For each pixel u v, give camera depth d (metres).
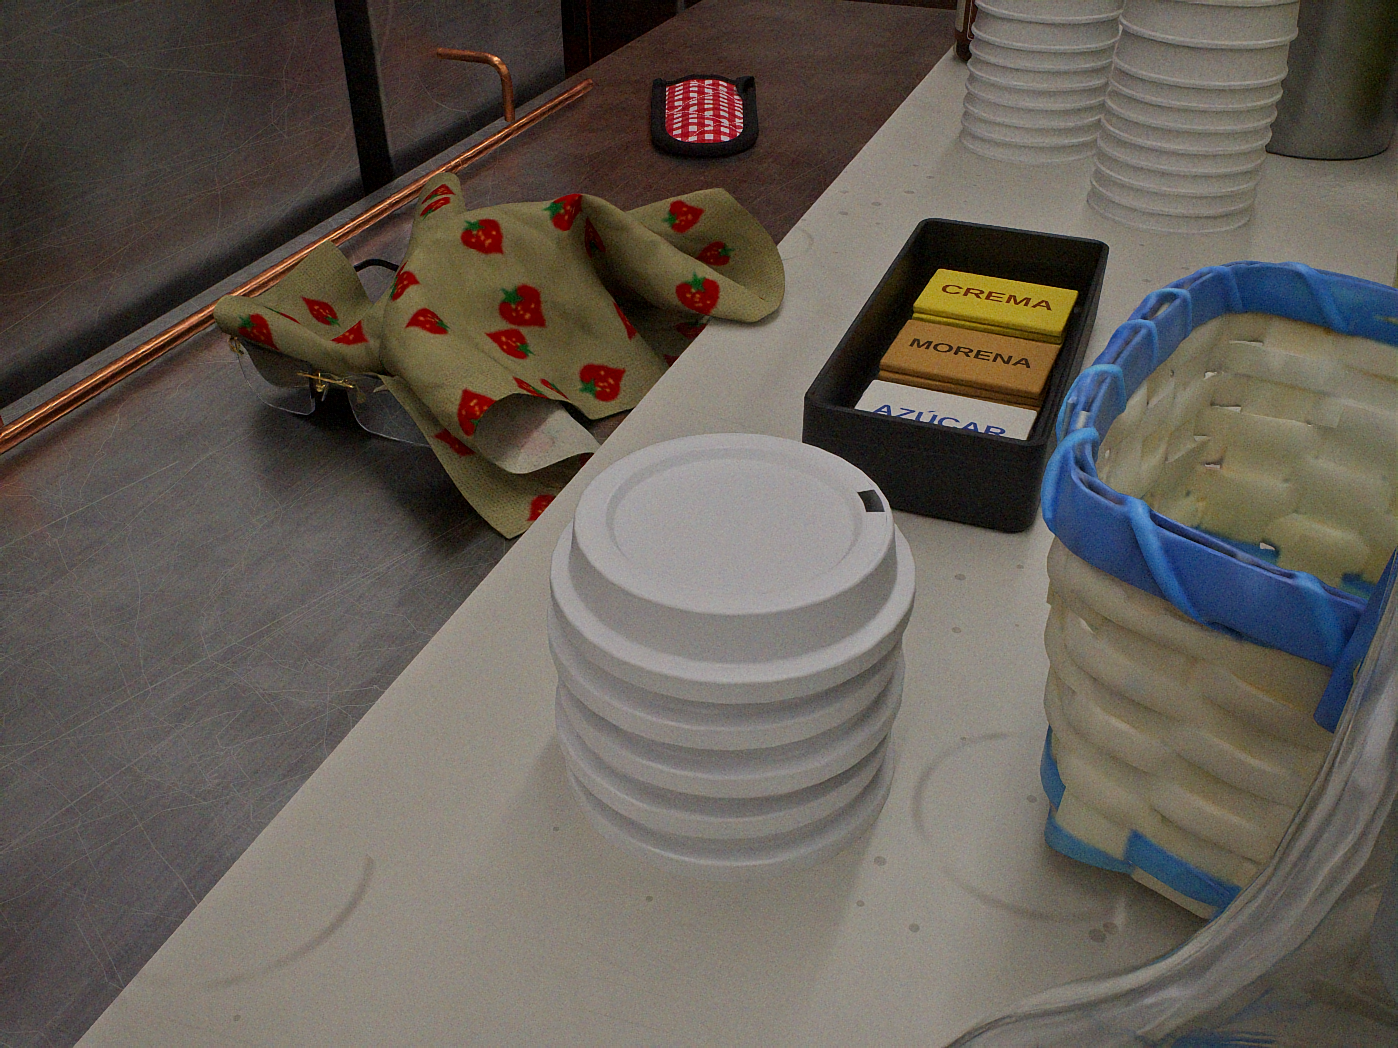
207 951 0.315
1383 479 0.385
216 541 0.507
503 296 0.574
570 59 4.905
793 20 1.225
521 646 0.411
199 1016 0.300
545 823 0.349
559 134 0.935
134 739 0.415
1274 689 0.253
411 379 0.521
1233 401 0.398
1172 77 0.661
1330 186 0.766
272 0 0.733
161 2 0.657
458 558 0.498
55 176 0.617
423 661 0.405
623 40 4.788
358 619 0.467
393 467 0.554
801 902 0.327
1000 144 0.802
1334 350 0.382
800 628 0.295
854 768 0.335
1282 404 0.392
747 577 0.306
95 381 0.594
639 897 0.328
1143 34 0.663
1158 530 0.248
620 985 0.307
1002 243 0.608
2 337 0.608
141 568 0.492
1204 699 0.267
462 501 0.532
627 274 0.614
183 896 0.363
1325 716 0.240
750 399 0.547
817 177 0.860
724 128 0.911
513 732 0.378
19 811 0.389
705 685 0.294
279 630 0.461
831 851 0.338
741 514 0.329
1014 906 0.326
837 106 0.994
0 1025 0.329
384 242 0.764
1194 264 0.668
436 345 0.524
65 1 0.602
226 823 0.386
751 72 1.073
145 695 0.433
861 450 0.466
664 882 0.332
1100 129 0.811
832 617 0.299
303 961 0.312
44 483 0.543
